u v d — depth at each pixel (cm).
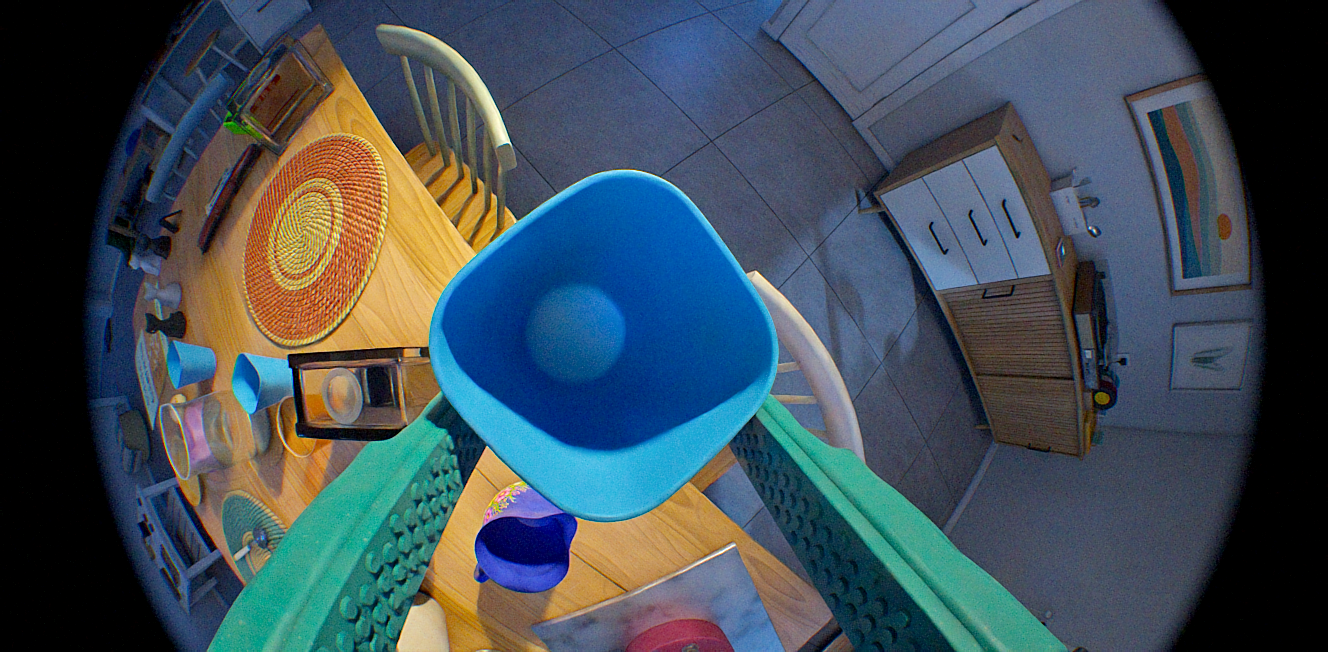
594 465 9.1
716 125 129.7
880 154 150.7
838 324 140.9
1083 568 66.1
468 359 7.4
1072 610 55.3
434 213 37.5
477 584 36.9
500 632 36.9
